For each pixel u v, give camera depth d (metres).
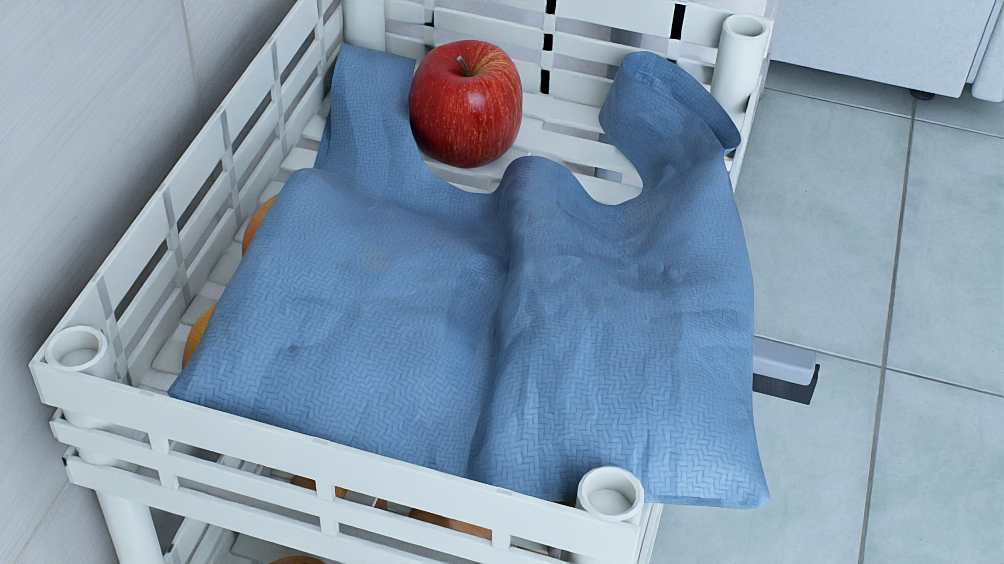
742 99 0.819
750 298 0.658
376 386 0.603
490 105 0.790
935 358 1.615
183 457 0.605
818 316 1.659
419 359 0.615
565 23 0.961
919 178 1.858
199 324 0.646
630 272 0.682
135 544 0.695
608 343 0.600
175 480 0.623
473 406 0.612
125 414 0.590
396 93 0.841
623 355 0.594
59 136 0.612
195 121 0.754
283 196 0.680
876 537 1.426
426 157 0.836
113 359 0.660
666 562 1.394
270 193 0.806
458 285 0.678
